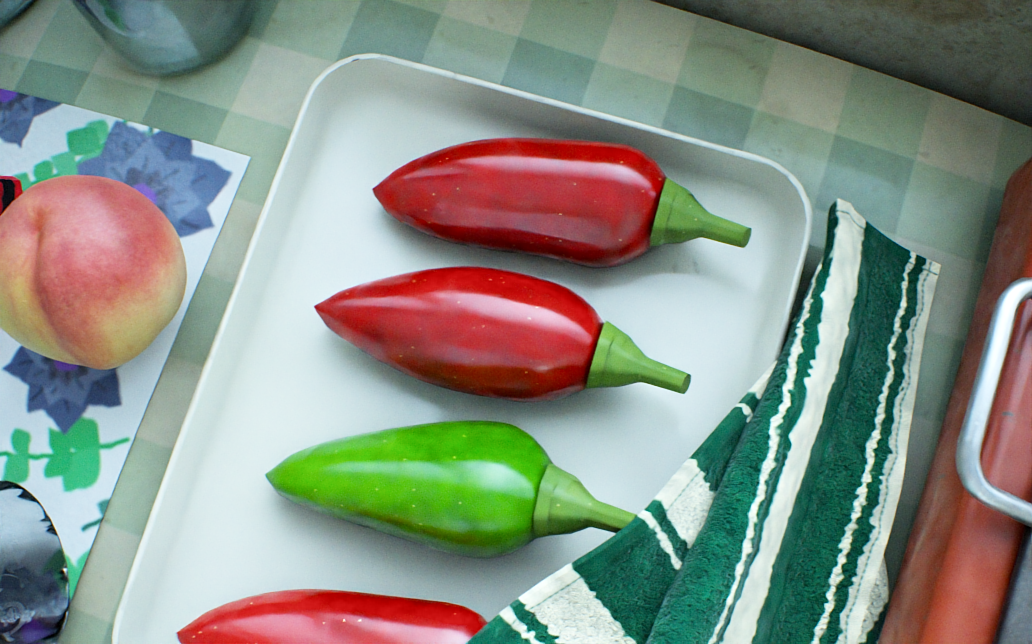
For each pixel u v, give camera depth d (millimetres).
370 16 436
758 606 360
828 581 373
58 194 341
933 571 329
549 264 410
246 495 391
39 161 422
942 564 325
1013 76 412
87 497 393
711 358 402
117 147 423
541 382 369
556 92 429
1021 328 335
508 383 371
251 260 390
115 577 388
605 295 408
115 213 345
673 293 408
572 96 428
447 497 344
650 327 405
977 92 436
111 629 384
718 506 343
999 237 380
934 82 442
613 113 427
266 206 393
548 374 367
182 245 414
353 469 361
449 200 386
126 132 424
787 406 353
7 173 421
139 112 427
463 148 388
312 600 359
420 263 410
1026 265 343
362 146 420
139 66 431
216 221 416
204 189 419
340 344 403
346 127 421
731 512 341
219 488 392
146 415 400
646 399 399
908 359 398
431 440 361
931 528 345
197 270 411
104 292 340
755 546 344
